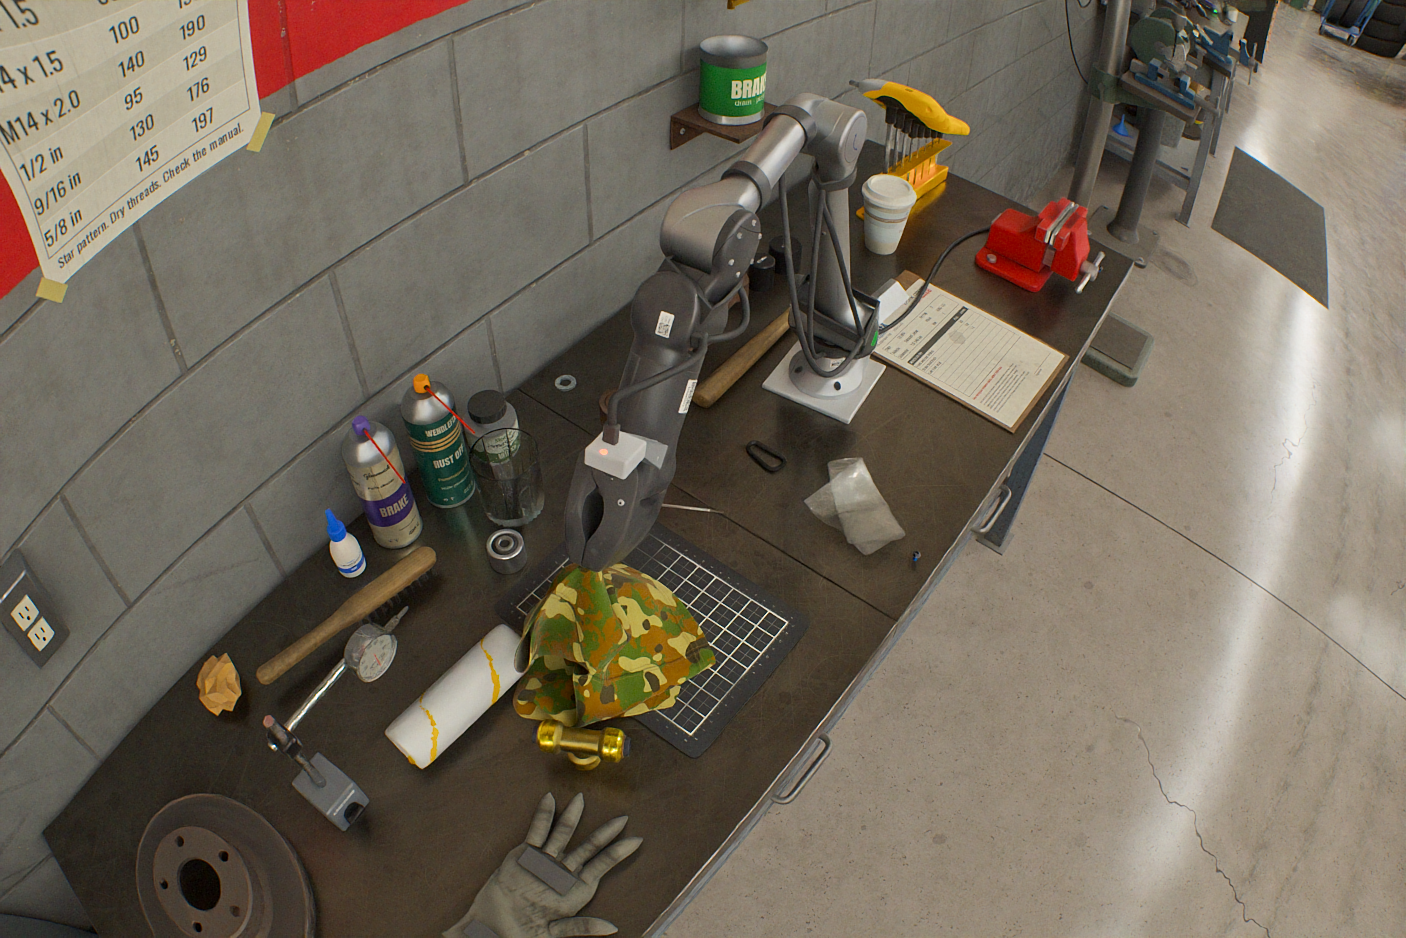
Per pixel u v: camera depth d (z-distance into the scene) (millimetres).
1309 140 4734
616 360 1301
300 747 745
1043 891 1614
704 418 1229
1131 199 3016
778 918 1600
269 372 887
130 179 598
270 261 813
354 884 793
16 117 451
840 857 1686
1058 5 2484
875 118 1799
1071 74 3006
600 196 1216
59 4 437
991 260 1473
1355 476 2415
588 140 1130
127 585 817
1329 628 2011
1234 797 1710
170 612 897
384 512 1018
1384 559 2170
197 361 790
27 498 632
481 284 1112
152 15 505
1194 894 1554
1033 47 2459
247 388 869
